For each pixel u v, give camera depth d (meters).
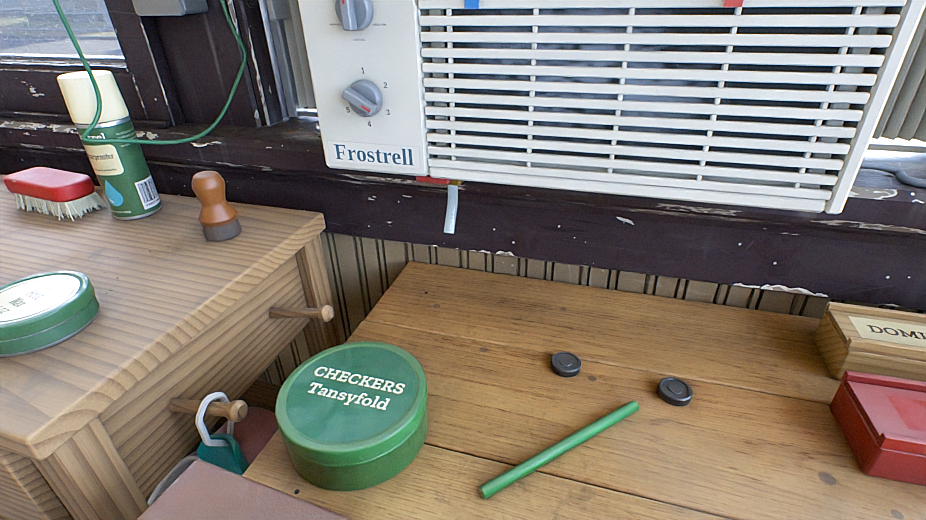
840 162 0.365
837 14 0.334
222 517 0.288
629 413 0.437
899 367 0.451
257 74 0.632
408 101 0.441
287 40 0.647
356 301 0.775
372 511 0.367
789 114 0.359
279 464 0.405
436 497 0.376
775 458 0.400
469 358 0.513
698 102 0.385
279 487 0.386
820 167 0.370
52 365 0.370
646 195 0.420
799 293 0.540
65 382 0.354
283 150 0.599
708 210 0.487
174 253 0.522
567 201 0.542
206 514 0.289
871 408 0.395
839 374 0.472
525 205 0.578
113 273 0.488
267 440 0.679
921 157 0.507
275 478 0.393
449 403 0.459
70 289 0.410
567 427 0.432
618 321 0.564
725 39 0.348
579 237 0.585
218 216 0.531
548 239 0.599
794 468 0.392
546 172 0.436
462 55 0.407
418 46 0.416
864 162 0.460
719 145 0.383
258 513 0.289
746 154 0.382
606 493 0.376
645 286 0.615
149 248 0.533
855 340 0.452
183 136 0.642
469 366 0.503
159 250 0.528
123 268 0.496
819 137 0.372
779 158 0.376
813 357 0.504
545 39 0.383
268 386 0.812
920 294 0.504
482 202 0.594
